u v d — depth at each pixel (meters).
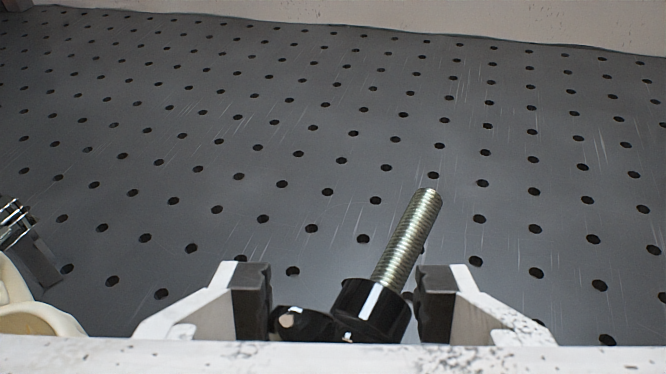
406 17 0.698
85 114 0.581
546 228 0.406
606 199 0.428
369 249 0.398
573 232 0.401
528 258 0.383
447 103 0.559
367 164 0.482
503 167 0.468
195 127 0.547
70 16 0.833
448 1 0.666
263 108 0.570
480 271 0.376
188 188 0.467
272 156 0.499
